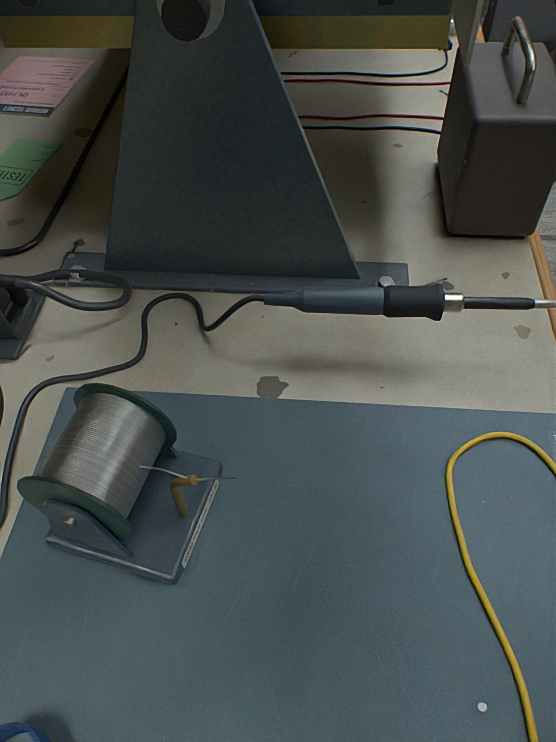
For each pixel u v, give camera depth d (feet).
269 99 1.212
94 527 1.014
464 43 1.284
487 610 1.052
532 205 1.576
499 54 1.598
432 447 1.272
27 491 1.014
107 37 1.331
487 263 1.636
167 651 1.038
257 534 1.165
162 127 1.284
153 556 1.105
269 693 0.991
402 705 0.973
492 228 1.647
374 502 1.198
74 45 1.352
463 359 1.429
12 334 1.470
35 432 1.344
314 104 2.207
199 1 1.007
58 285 1.635
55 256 1.722
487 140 1.443
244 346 1.481
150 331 1.524
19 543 1.172
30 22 1.320
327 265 1.556
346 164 1.957
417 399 1.361
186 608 1.082
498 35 5.216
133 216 1.485
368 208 1.807
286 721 0.965
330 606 1.075
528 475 1.223
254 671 1.013
